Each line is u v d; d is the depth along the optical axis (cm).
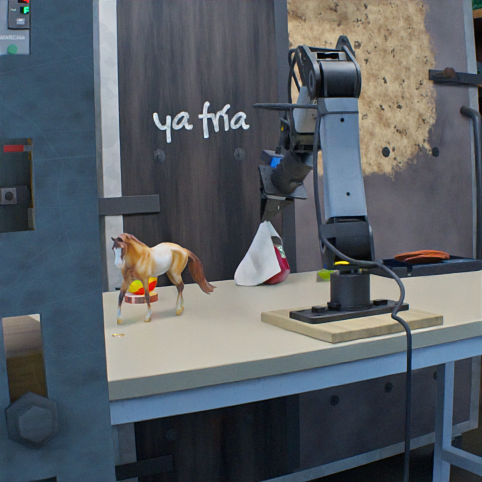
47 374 16.9
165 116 185.1
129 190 181.8
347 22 210.2
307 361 107.4
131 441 185.2
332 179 124.1
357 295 121.1
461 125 234.0
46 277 16.8
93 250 17.3
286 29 200.1
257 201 199.0
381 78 217.0
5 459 16.5
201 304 148.6
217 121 191.9
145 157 183.3
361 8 212.4
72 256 17.0
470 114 229.4
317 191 123.1
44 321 16.8
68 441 17.2
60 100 16.7
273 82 199.4
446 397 207.9
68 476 17.2
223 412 197.8
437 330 117.7
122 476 183.9
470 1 233.9
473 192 237.6
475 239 239.2
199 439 194.8
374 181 217.6
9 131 16.2
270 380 106.1
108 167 178.5
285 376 107.1
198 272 140.7
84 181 17.1
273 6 198.1
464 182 235.7
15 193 196.8
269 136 199.7
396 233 222.7
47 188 16.7
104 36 175.9
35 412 16.3
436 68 227.6
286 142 160.6
